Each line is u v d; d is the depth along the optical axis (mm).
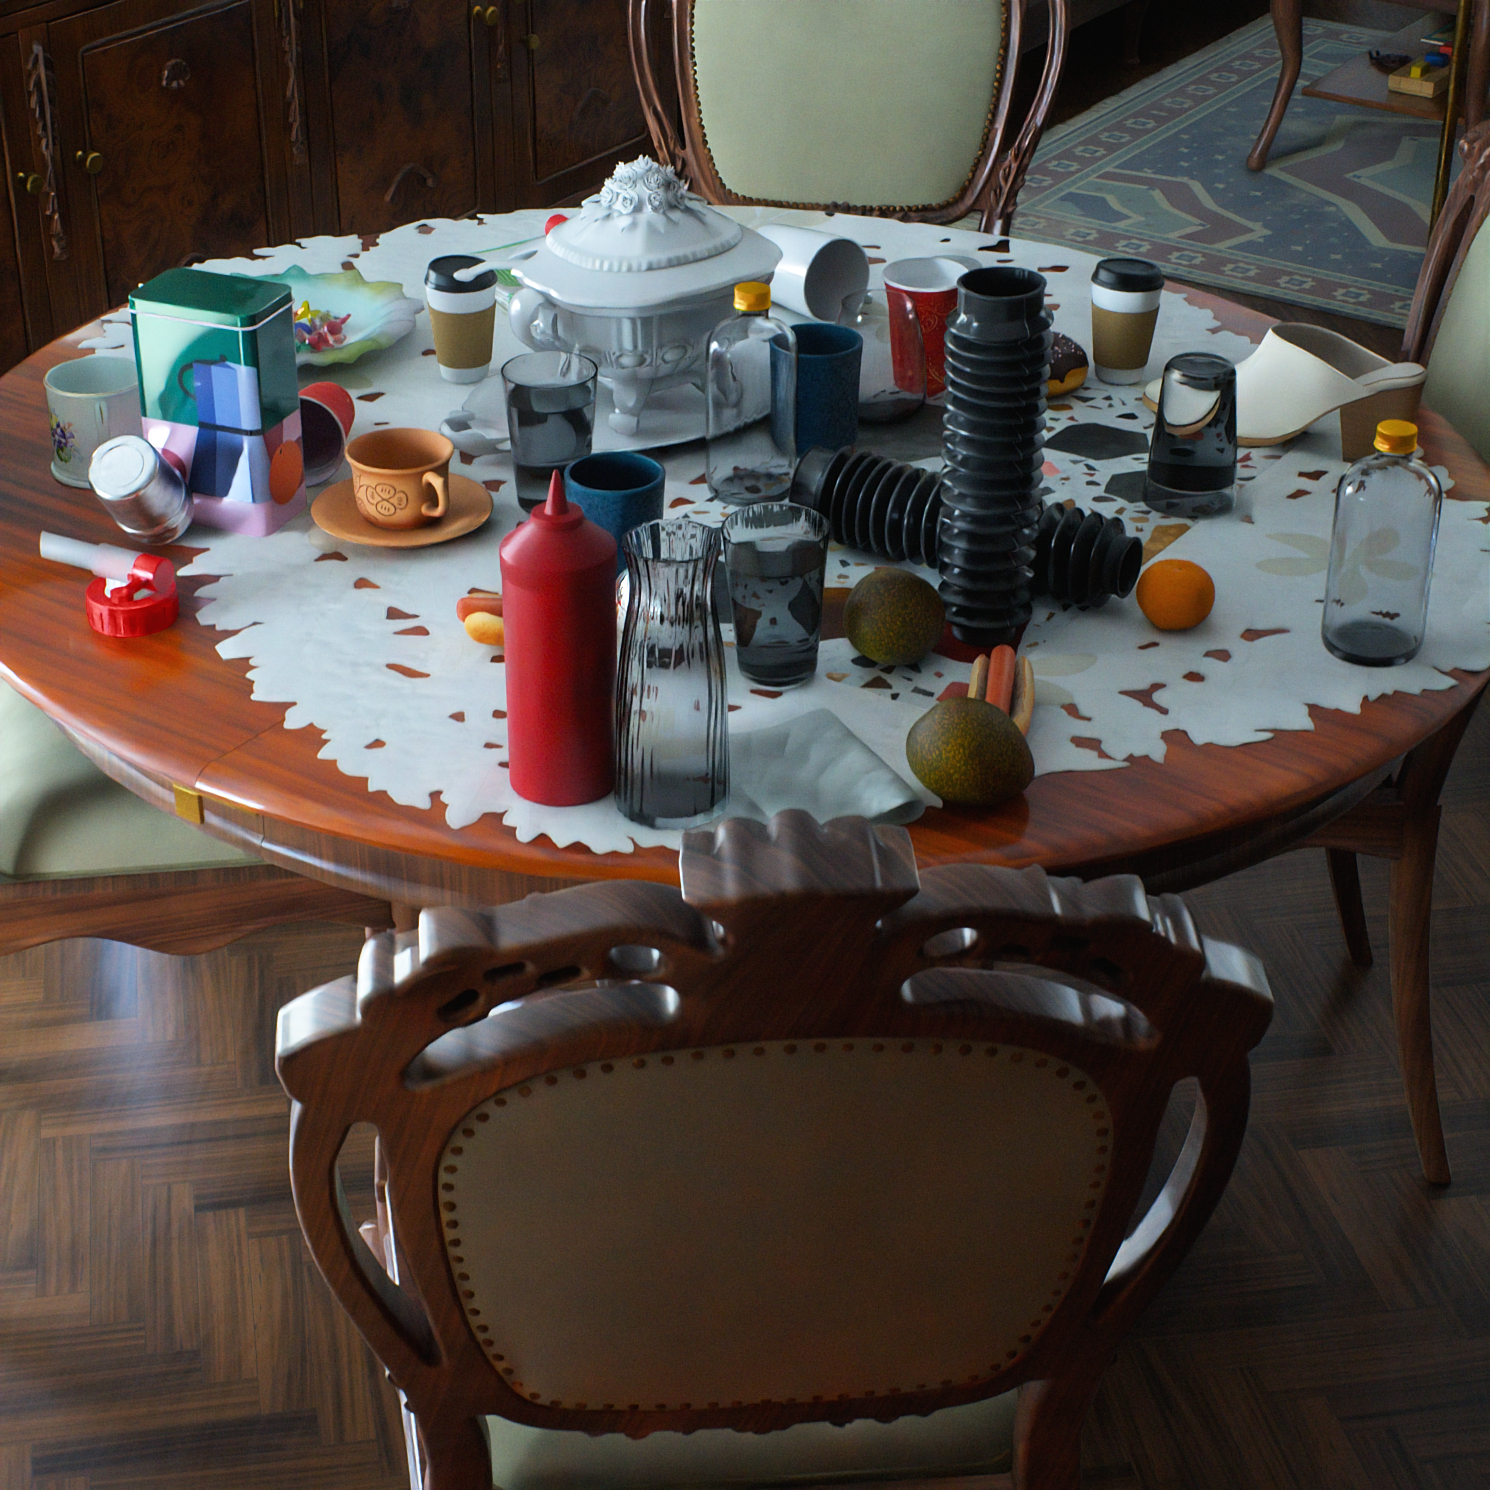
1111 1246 1742
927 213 3691
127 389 2504
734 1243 1681
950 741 2031
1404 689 2229
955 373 2182
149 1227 2900
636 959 1538
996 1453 1984
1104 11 5958
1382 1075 3126
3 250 4080
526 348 2811
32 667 2254
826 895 1453
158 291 2401
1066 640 2296
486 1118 1601
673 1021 1552
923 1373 1806
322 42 4504
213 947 2635
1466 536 2461
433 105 4761
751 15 3636
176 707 2200
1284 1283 2833
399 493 2415
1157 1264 1767
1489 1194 2953
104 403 2483
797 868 1459
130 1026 3195
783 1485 1968
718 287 2562
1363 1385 2710
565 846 2031
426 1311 1726
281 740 2157
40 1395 2692
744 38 3645
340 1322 2779
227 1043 3168
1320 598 2363
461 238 3071
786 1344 1757
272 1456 2624
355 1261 1699
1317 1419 2671
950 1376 1816
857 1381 1804
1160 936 1557
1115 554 2299
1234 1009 1615
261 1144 3015
